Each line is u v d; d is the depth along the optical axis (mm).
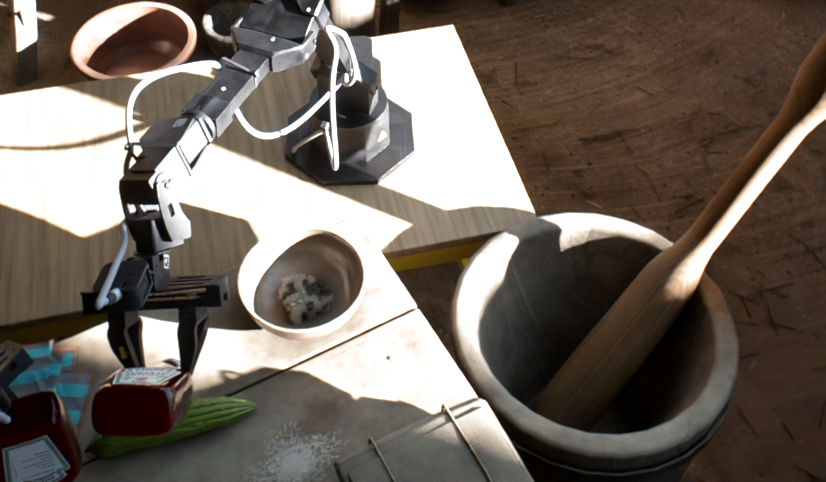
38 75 2630
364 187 1618
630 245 1494
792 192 2278
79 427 1233
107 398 953
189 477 1184
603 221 1511
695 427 1262
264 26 1329
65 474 1065
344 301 1340
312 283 1354
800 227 2202
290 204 1594
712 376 1316
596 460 1245
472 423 1152
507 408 1286
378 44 1884
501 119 2473
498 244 1483
